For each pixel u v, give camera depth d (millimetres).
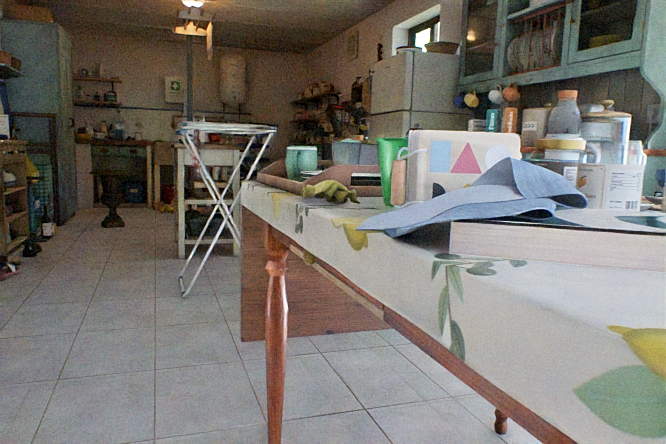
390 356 2174
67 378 1885
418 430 1600
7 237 3923
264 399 1769
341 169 938
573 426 262
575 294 319
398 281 462
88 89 7220
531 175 547
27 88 5105
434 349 523
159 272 3498
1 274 3212
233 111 7892
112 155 6895
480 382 449
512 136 624
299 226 786
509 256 421
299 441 1521
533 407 290
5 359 2031
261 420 1632
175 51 7509
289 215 845
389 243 483
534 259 415
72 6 5667
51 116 5103
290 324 1426
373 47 5644
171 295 2967
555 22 3050
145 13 5874
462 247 432
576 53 2563
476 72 3587
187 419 1625
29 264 3614
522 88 3334
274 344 1297
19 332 2321
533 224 429
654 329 257
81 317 2547
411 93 3624
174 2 5415
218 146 3875
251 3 5367
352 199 822
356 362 2102
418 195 613
